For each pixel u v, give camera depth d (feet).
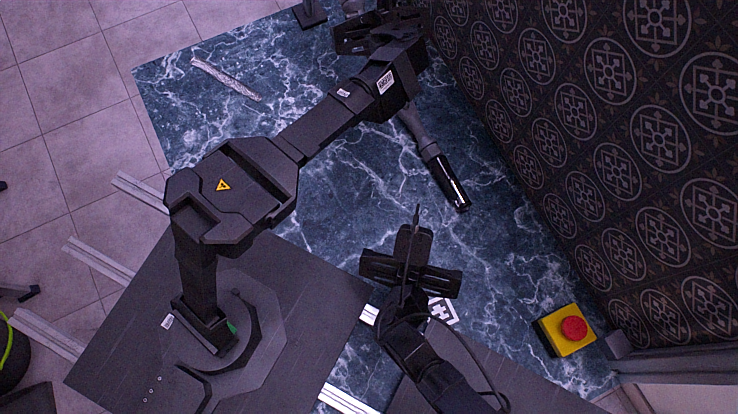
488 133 3.383
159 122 3.392
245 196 1.674
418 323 2.319
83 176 5.998
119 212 5.860
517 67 2.736
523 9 2.474
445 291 2.455
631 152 2.199
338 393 2.768
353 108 1.945
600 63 2.145
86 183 5.970
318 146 1.831
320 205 3.215
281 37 3.612
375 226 3.174
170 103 3.438
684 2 1.669
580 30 2.172
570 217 2.883
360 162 3.310
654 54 1.868
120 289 5.585
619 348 2.836
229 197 1.660
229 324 2.598
